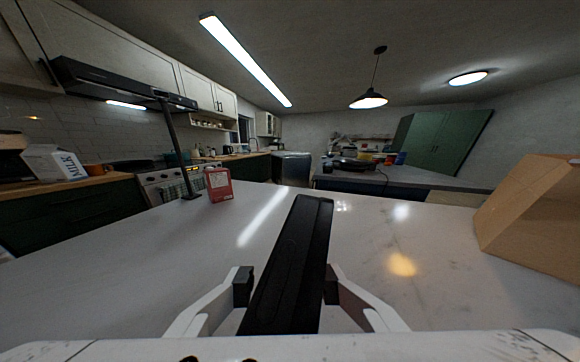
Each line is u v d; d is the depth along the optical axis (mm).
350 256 292
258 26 1058
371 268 264
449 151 2830
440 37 1146
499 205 328
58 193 620
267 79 1864
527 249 262
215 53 1383
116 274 246
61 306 198
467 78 1739
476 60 1448
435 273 255
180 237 344
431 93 2381
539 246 251
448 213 482
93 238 337
